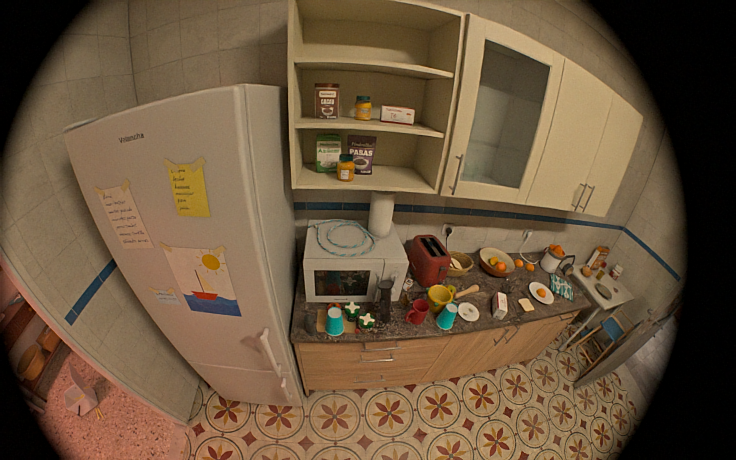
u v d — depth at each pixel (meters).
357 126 0.774
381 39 0.779
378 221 1.098
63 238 0.536
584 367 1.475
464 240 1.470
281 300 0.908
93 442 0.850
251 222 0.559
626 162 0.737
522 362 1.671
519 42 0.519
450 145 0.788
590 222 1.400
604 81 0.726
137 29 0.617
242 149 0.454
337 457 1.183
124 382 0.779
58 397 0.977
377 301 1.146
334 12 0.640
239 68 0.843
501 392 1.476
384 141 1.068
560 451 0.942
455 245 1.492
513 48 0.540
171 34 0.682
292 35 0.566
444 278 1.222
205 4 0.628
